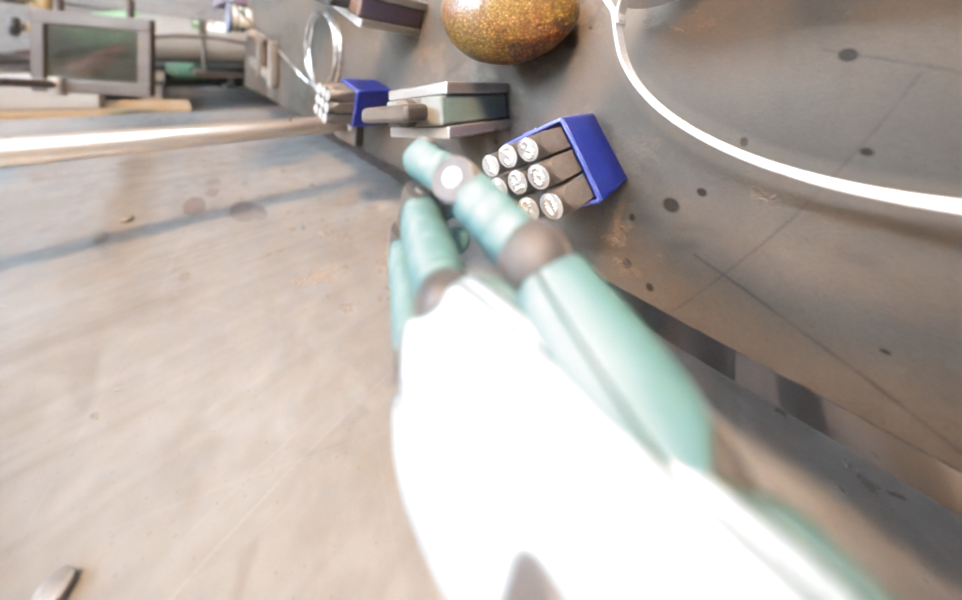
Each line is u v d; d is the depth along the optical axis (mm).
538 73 236
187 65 1528
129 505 142
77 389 187
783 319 142
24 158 245
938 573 142
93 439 165
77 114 831
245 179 504
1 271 273
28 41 1720
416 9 329
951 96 113
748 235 151
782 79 143
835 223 132
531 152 150
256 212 405
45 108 816
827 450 188
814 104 136
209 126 333
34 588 119
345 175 555
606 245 199
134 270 287
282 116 1005
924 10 117
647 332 56
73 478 150
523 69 246
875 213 124
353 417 184
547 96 231
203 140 326
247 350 220
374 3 293
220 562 129
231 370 205
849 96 129
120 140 282
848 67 130
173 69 1511
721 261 158
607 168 177
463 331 57
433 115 205
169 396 187
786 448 187
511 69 254
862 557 145
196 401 186
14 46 1689
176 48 1198
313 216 407
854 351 128
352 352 225
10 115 755
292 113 1613
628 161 190
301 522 142
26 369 196
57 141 257
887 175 122
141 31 666
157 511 141
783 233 143
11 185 423
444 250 77
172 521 139
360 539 138
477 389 51
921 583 139
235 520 141
